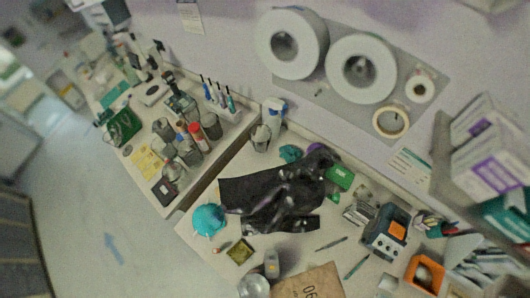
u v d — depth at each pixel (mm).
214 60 733
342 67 343
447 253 430
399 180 547
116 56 1300
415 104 325
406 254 476
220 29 560
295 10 302
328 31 343
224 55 667
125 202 1533
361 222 501
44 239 1258
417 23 215
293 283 476
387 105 373
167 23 701
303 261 512
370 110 433
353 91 367
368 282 452
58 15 1349
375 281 450
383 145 500
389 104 371
